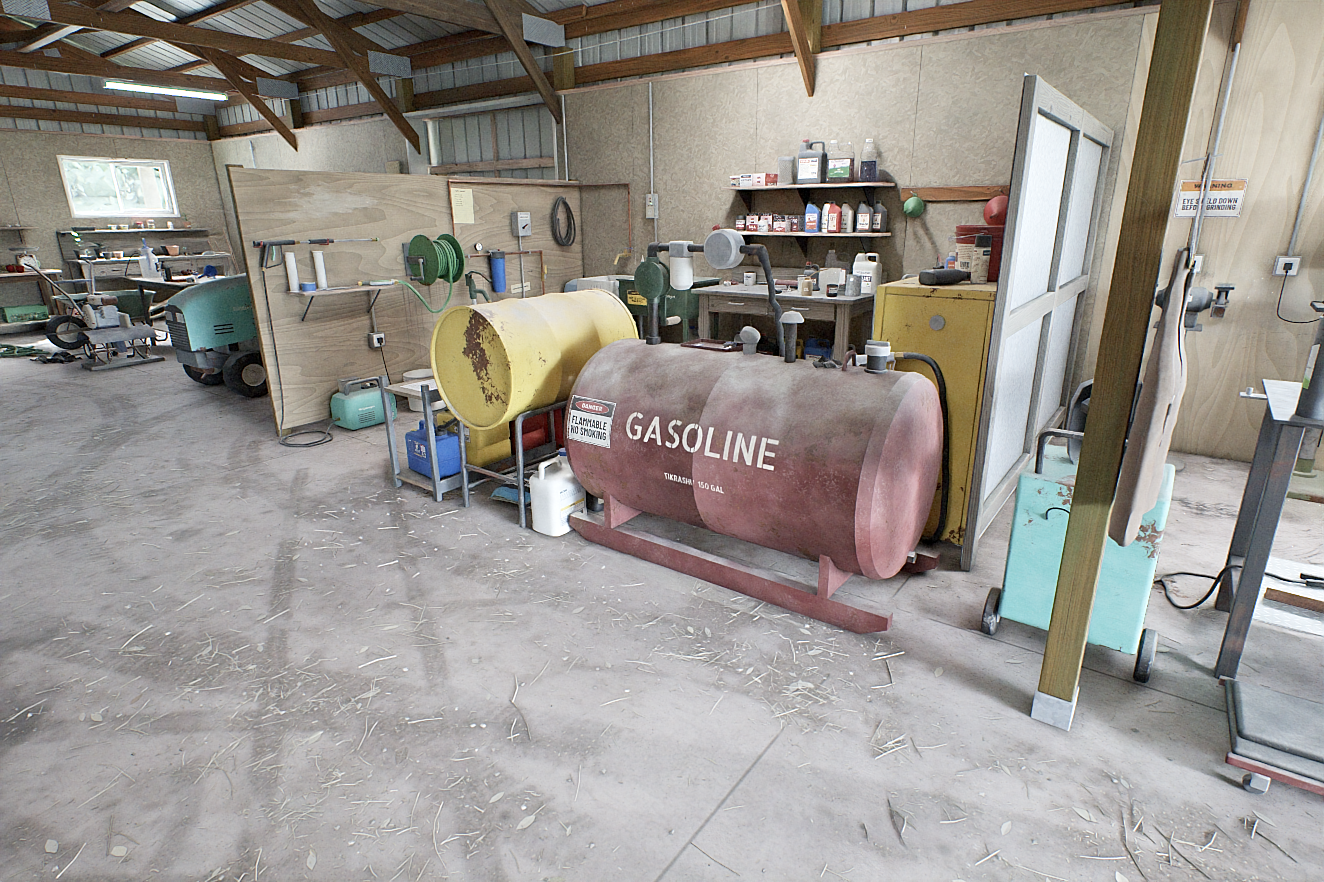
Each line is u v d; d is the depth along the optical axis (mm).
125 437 4781
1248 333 3980
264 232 4450
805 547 2510
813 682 2240
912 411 2352
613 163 6272
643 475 2806
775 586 2655
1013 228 2501
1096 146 3913
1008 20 4435
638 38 6035
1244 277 3929
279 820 1746
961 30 4604
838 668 2308
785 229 5223
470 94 7319
